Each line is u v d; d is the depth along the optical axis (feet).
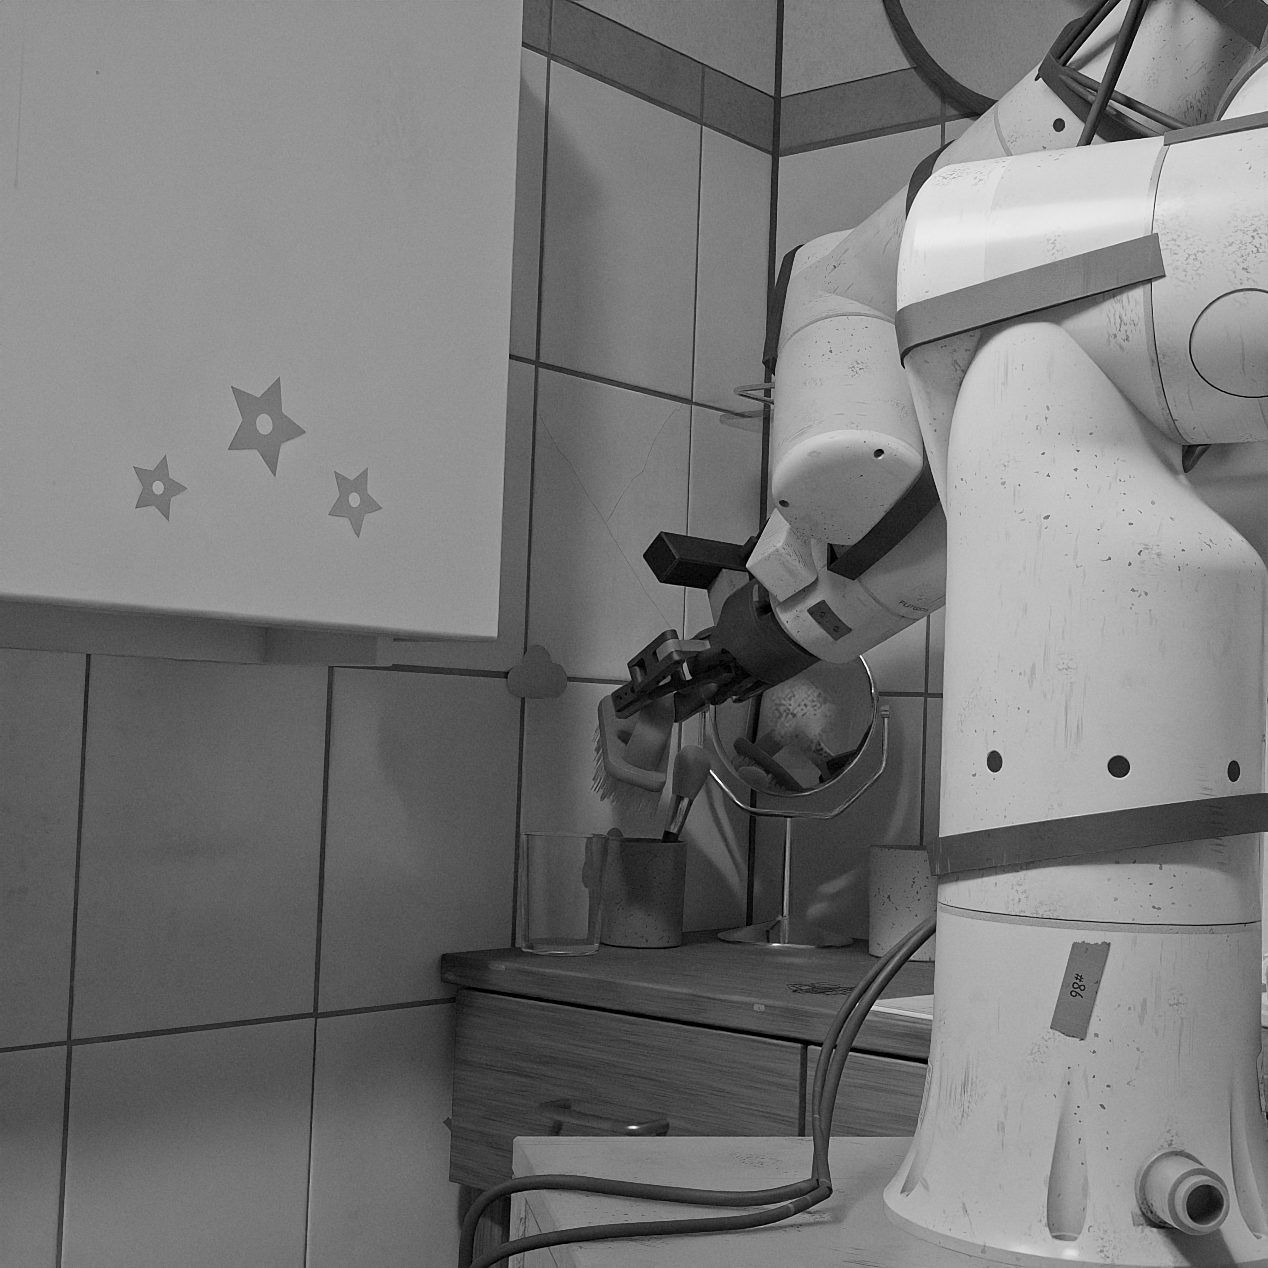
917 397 2.488
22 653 3.869
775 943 5.132
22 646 3.816
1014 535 2.342
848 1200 2.505
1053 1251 2.204
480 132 4.000
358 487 3.733
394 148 3.812
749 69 5.777
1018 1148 2.273
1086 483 2.317
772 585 4.241
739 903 5.722
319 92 3.663
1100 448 2.339
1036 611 2.316
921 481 3.880
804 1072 4.057
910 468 3.862
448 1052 4.787
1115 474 2.329
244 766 4.299
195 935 4.193
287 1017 4.397
